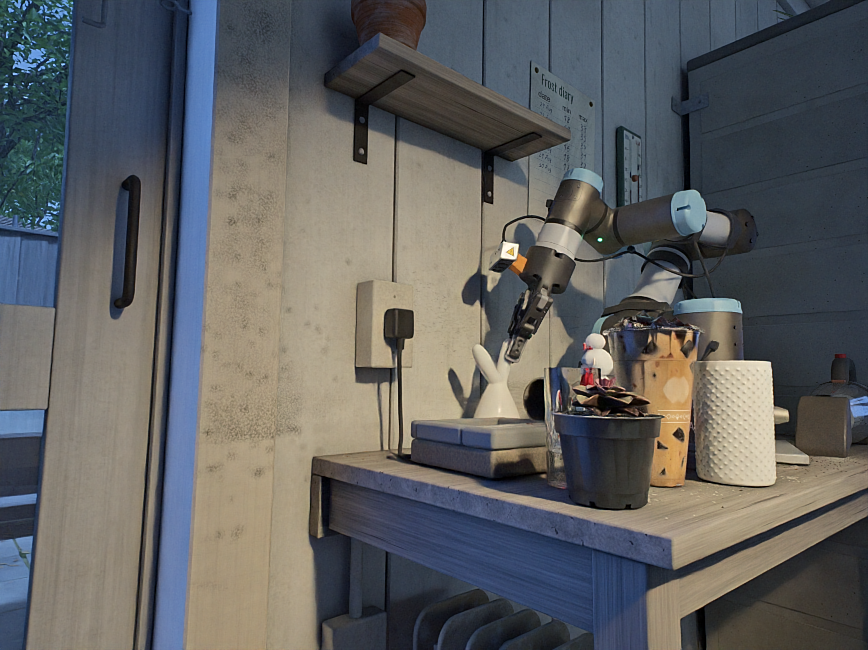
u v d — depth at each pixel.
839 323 1.176
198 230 0.636
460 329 0.895
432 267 0.863
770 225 1.285
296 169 0.719
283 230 0.676
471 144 0.928
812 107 1.245
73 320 0.627
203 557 0.592
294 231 0.711
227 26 0.644
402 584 0.790
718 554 0.469
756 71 1.334
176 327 0.669
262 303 0.651
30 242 3.638
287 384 0.692
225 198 0.630
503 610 0.757
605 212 0.871
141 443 0.664
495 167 0.974
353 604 0.712
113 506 0.642
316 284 0.728
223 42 0.640
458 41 0.931
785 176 1.273
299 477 0.696
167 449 0.660
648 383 0.535
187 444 0.612
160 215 0.693
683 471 0.538
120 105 0.672
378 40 0.662
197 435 0.596
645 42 1.362
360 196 0.782
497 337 0.951
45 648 0.596
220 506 0.606
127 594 0.647
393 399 0.799
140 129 0.685
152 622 0.648
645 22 1.367
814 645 1.172
